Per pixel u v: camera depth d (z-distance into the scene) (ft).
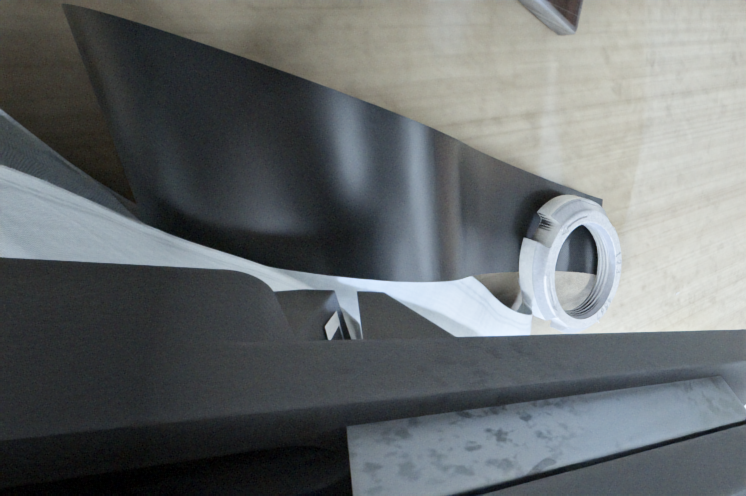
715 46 0.569
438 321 0.488
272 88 0.212
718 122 0.637
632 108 0.534
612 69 0.493
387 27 0.353
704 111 0.610
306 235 0.249
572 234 0.555
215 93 0.206
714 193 0.705
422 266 0.307
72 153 0.283
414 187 0.279
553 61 0.448
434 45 0.378
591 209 0.494
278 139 0.223
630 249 0.645
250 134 0.217
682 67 0.552
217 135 0.214
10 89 0.258
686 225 0.699
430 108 0.399
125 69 0.199
